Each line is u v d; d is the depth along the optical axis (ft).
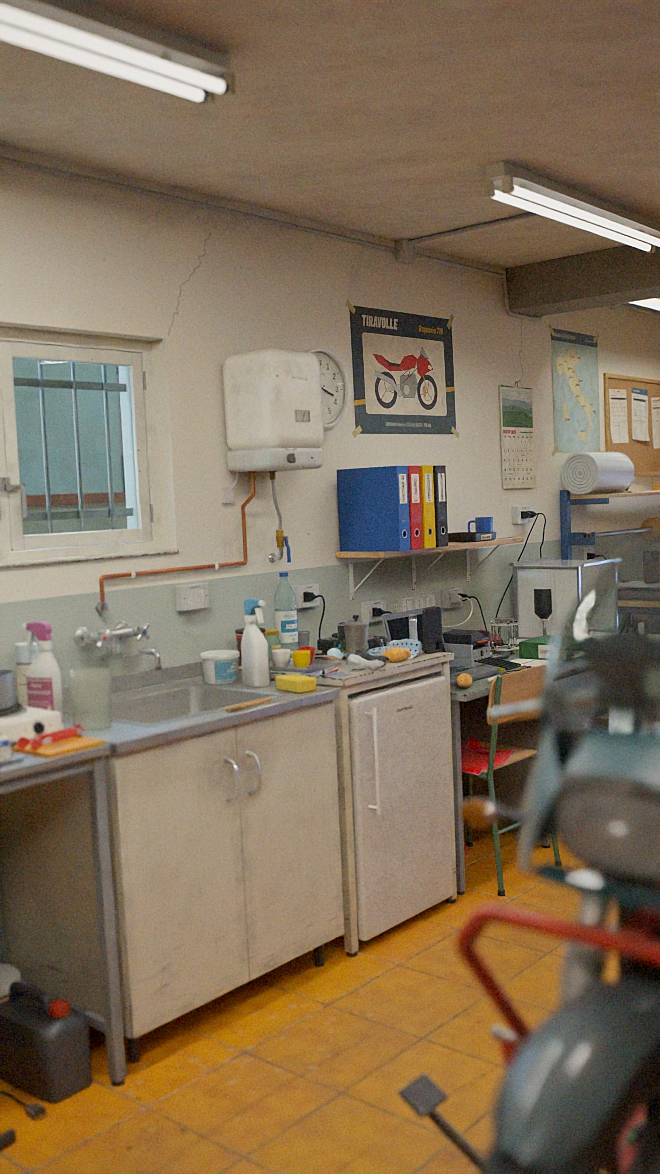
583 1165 3.649
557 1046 3.902
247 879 9.985
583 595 17.104
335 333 13.662
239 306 12.388
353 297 13.914
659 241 13.978
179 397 11.739
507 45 8.259
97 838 8.707
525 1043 4.057
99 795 8.688
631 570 20.132
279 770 10.282
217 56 8.138
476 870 13.728
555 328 17.837
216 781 9.667
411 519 13.334
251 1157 7.828
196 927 9.516
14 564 10.190
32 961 9.918
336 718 11.101
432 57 8.440
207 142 10.230
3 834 10.036
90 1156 7.910
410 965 11.008
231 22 7.656
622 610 17.356
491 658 14.581
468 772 12.965
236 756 9.849
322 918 10.795
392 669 11.568
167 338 11.593
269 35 7.906
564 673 14.566
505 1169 3.704
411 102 9.411
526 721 14.412
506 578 16.828
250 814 9.999
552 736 4.839
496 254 15.649
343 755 11.086
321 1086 8.769
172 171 11.075
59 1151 7.985
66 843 9.371
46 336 10.713
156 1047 9.527
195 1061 9.256
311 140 10.312
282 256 12.906
